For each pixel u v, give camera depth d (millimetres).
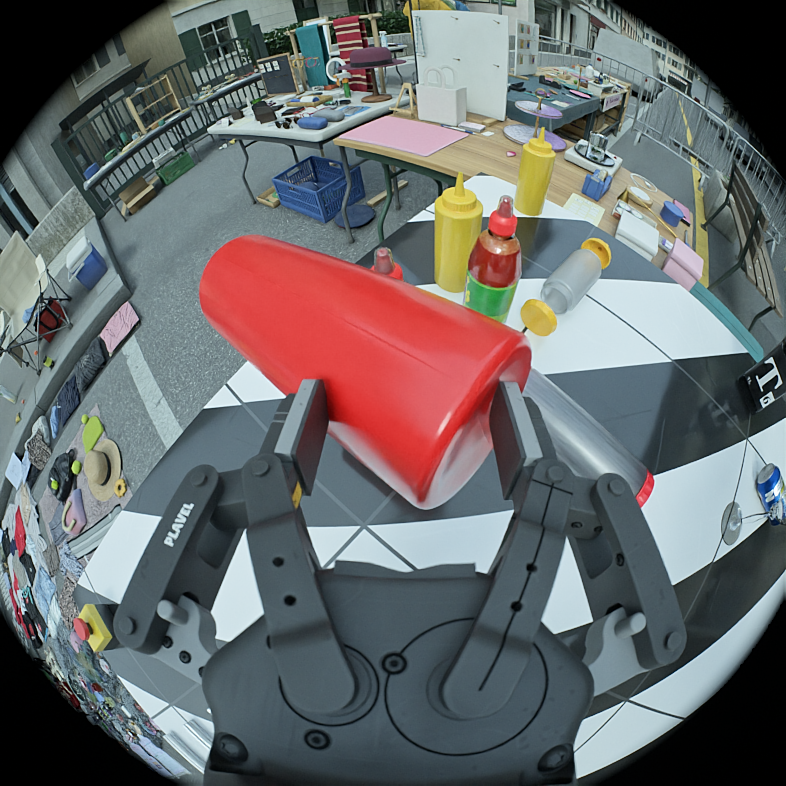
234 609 327
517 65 1223
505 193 598
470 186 615
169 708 239
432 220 570
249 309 156
